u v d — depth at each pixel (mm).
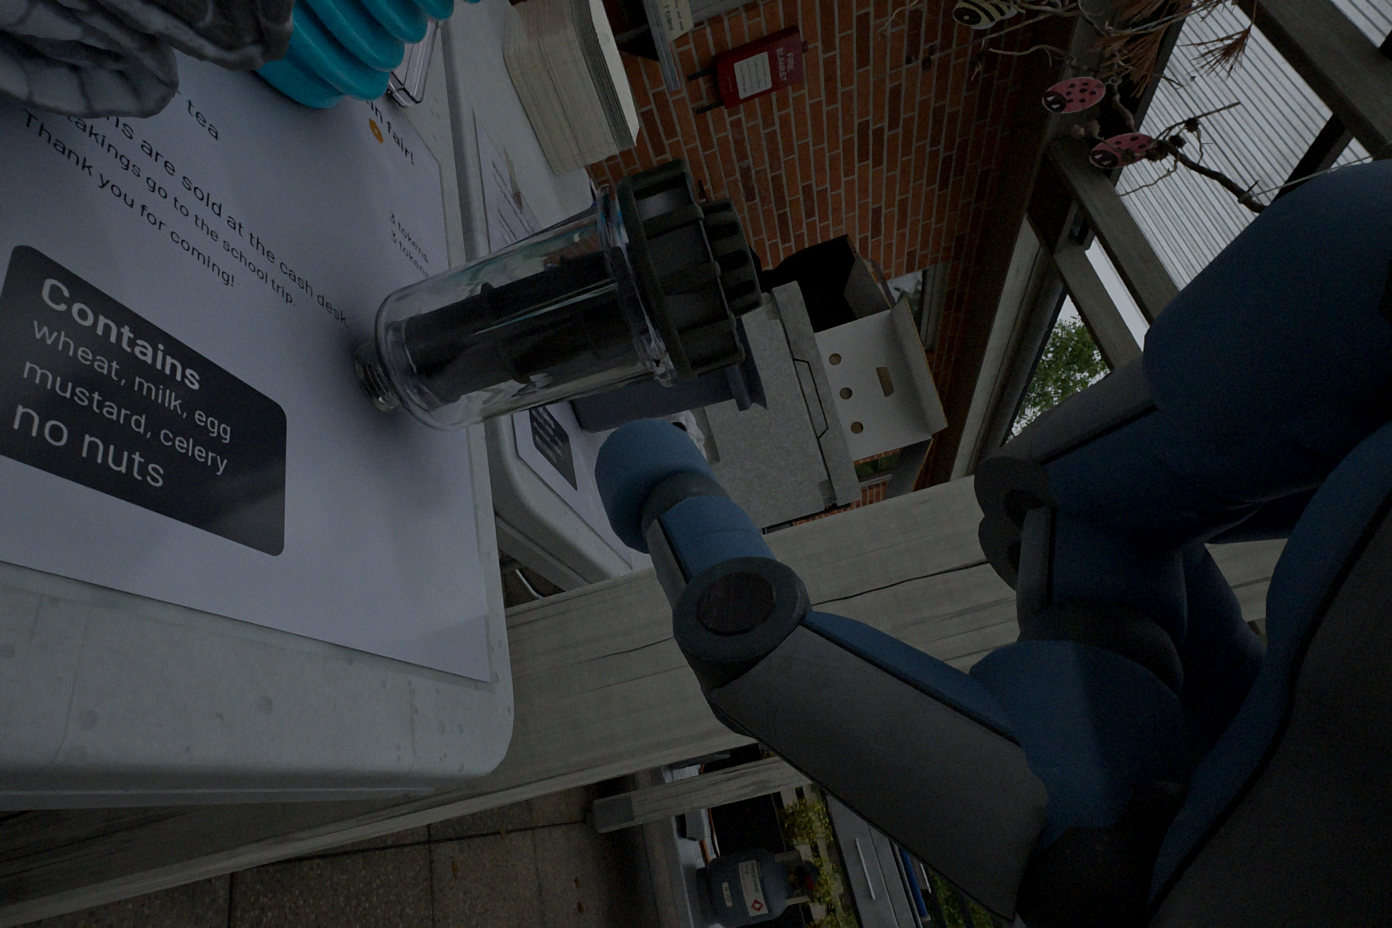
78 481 136
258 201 223
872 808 86
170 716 141
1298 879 57
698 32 2555
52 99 143
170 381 166
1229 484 79
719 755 2420
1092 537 97
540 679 377
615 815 2182
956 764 79
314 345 229
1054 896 70
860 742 86
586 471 521
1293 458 72
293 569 187
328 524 207
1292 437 70
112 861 397
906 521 363
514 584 2252
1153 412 82
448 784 251
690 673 359
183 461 163
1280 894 57
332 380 233
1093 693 79
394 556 236
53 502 131
